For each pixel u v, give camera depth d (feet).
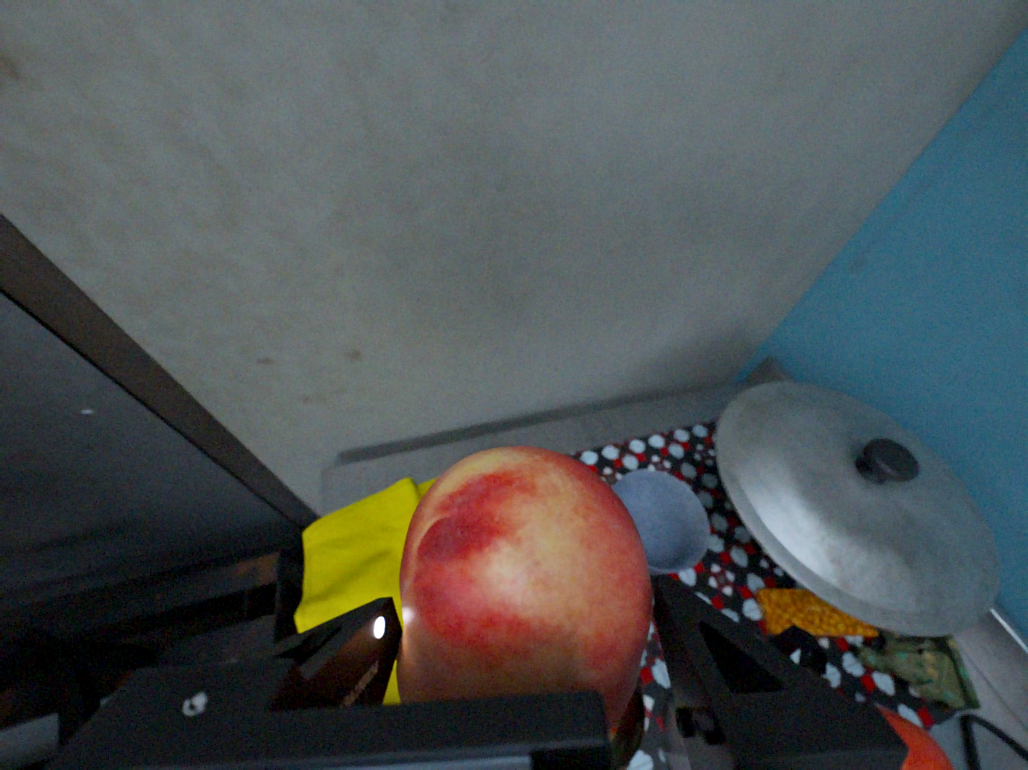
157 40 0.602
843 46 0.916
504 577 0.289
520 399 1.735
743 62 0.880
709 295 1.534
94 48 0.590
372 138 0.788
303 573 2.029
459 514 0.324
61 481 1.280
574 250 1.163
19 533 1.429
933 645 1.240
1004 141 1.091
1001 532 1.249
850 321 1.570
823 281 1.644
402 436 1.694
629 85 0.849
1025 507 1.186
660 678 1.214
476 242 1.046
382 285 1.066
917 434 1.421
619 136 0.931
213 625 2.842
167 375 1.090
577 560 0.305
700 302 1.553
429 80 0.740
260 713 0.200
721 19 0.800
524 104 0.819
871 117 1.096
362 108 0.744
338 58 0.679
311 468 1.684
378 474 1.546
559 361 1.592
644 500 1.465
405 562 0.338
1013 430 1.180
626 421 1.819
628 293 1.385
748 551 1.489
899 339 1.420
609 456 1.692
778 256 1.466
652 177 1.045
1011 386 1.167
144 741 0.193
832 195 1.295
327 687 0.257
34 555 1.568
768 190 1.198
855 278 1.523
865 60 0.959
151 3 0.572
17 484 1.233
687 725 0.295
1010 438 1.190
